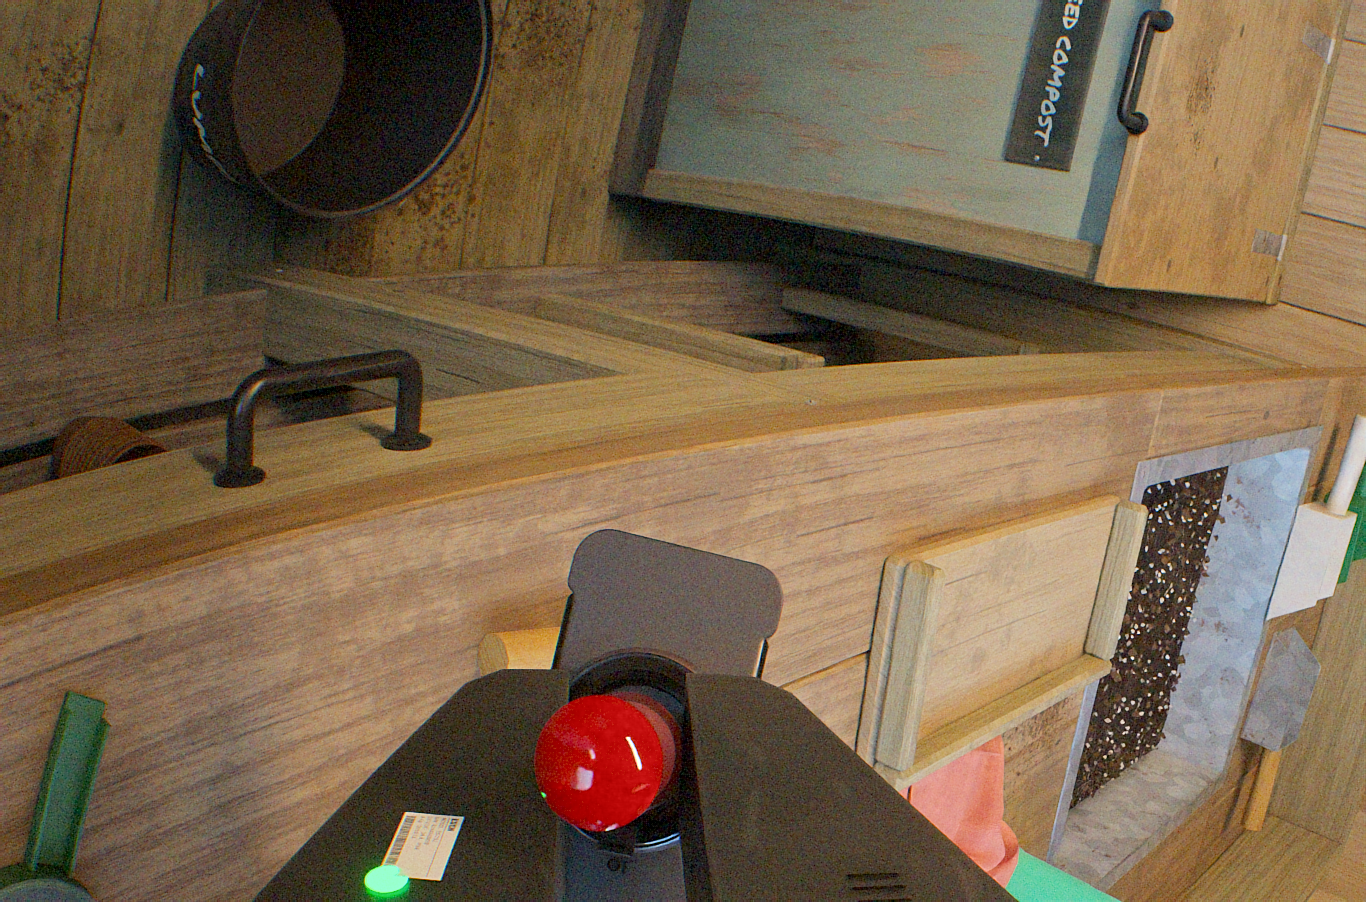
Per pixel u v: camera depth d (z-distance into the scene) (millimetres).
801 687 565
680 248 1473
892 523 583
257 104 820
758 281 1411
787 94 1133
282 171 874
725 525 470
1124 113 943
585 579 185
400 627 336
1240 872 1480
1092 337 1476
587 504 396
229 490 332
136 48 659
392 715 345
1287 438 1115
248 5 627
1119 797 1255
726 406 557
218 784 285
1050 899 841
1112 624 814
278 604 288
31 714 215
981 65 1038
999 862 769
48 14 547
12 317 666
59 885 225
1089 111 1011
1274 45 1139
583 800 113
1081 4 974
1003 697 736
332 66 877
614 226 1350
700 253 1511
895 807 149
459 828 122
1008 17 1011
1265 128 1206
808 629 553
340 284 803
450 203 1108
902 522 591
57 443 651
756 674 195
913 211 1102
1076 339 1486
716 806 139
